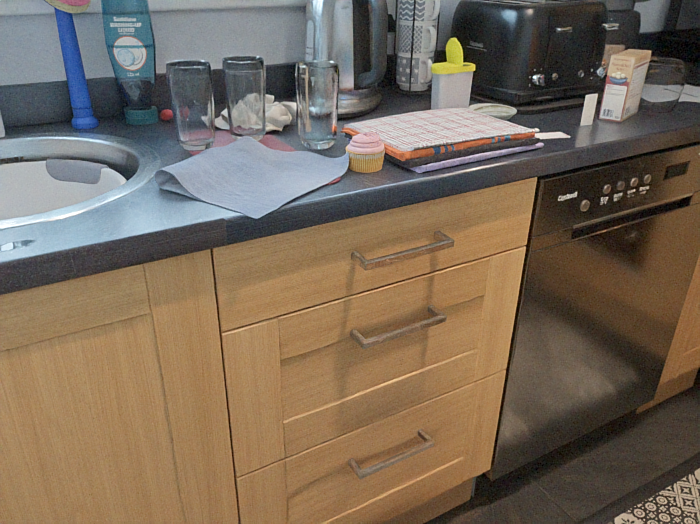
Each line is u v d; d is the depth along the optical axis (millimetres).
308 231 870
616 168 1163
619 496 1522
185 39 1253
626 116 1238
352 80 1249
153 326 809
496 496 1517
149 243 735
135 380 831
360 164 931
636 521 1454
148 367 833
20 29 1104
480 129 1057
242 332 884
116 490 890
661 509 1486
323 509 1154
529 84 1301
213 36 1278
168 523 968
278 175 901
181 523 983
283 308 904
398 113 1276
